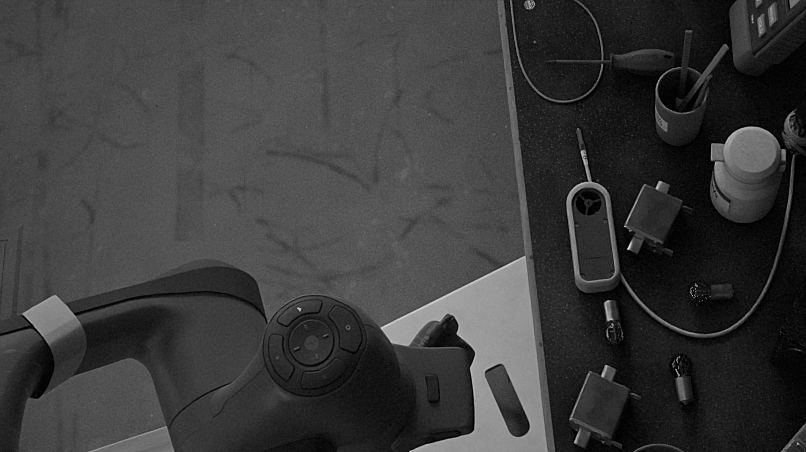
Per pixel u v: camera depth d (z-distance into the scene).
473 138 2.042
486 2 2.148
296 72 2.169
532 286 1.172
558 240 1.185
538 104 1.250
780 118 1.190
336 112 2.118
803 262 1.126
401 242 1.991
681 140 1.186
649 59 1.217
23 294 2.097
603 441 1.091
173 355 0.811
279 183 2.083
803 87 1.198
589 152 1.216
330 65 2.161
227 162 2.122
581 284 1.139
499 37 2.113
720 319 1.120
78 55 2.285
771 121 1.190
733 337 1.111
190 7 2.278
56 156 2.201
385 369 0.783
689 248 1.154
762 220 1.151
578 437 1.086
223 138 2.144
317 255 2.012
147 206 2.118
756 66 1.189
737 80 1.216
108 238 2.108
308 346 0.754
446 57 2.118
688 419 1.089
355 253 2.000
